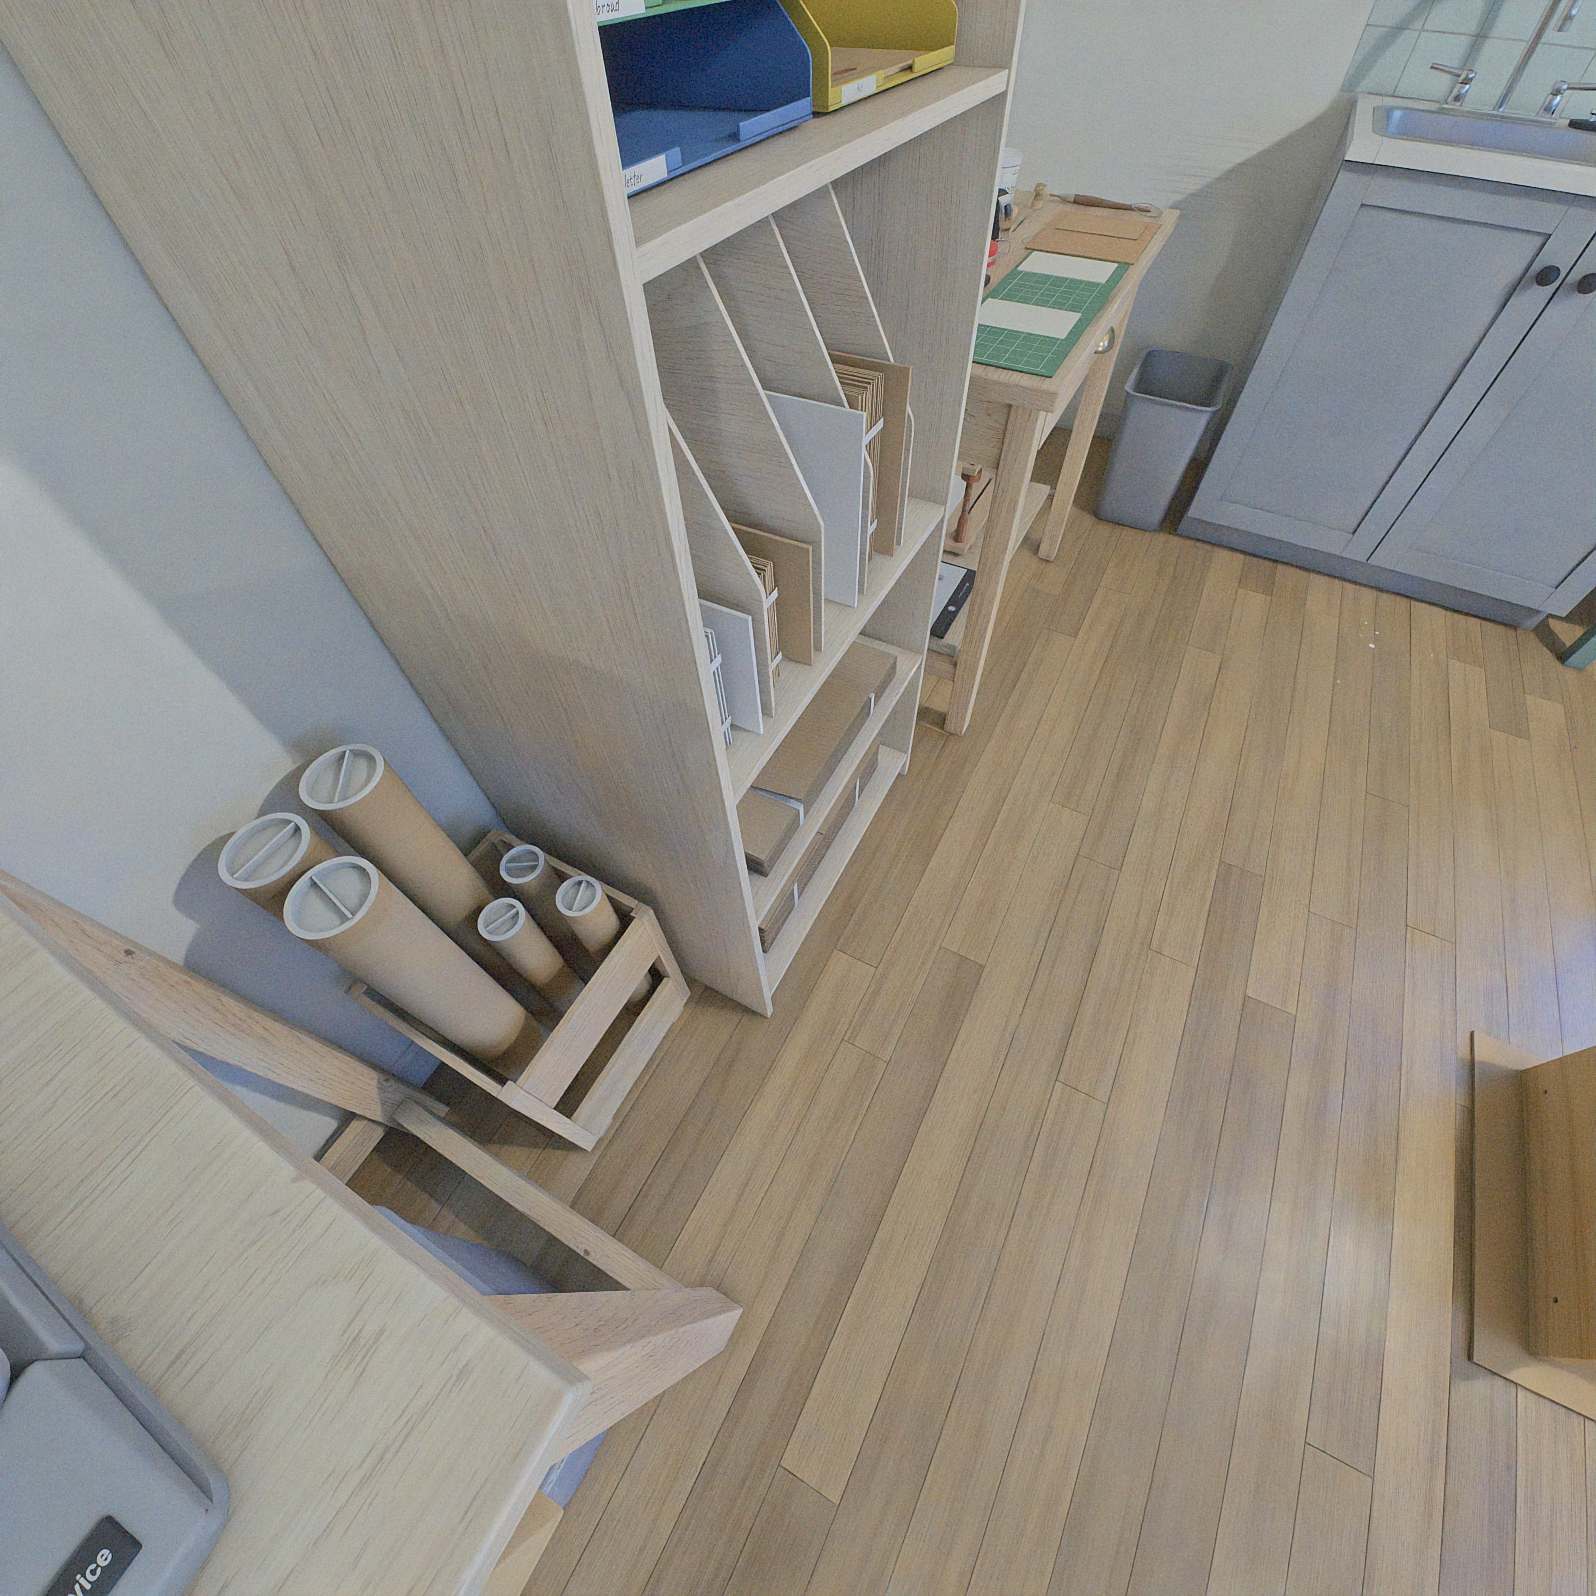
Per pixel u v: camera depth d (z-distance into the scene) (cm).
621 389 35.4
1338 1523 77.7
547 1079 83.0
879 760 139.5
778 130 43.2
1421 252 125.9
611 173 28.1
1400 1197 97.7
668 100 48.7
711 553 59.2
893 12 58.9
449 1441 19.2
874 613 116.5
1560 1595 72.5
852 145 43.2
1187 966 119.6
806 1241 97.5
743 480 66.0
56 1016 26.9
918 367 83.4
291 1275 21.6
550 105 26.5
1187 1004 115.7
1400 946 120.3
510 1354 20.4
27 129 39.8
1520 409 135.0
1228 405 186.0
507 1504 18.4
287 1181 23.3
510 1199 90.0
